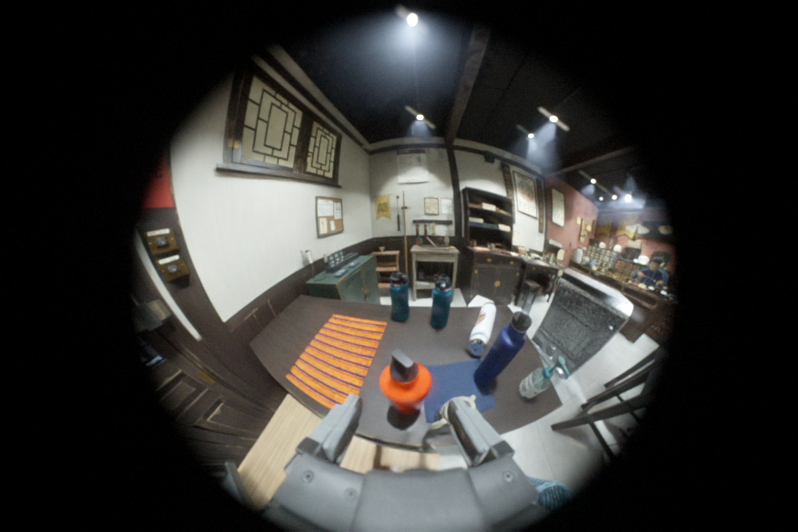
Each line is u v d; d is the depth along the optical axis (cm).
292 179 46.2
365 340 44.9
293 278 72.8
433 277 228.5
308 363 30.9
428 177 160.3
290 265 68.9
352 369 32.7
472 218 162.3
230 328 17.2
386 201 189.5
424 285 199.1
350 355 37.9
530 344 29.3
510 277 151.7
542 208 118.2
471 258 165.6
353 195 141.8
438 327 49.4
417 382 13.2
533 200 121.3
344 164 99.9
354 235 163.1
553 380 34.5
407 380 11.7
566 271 49.2
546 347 61.5
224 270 16.3
